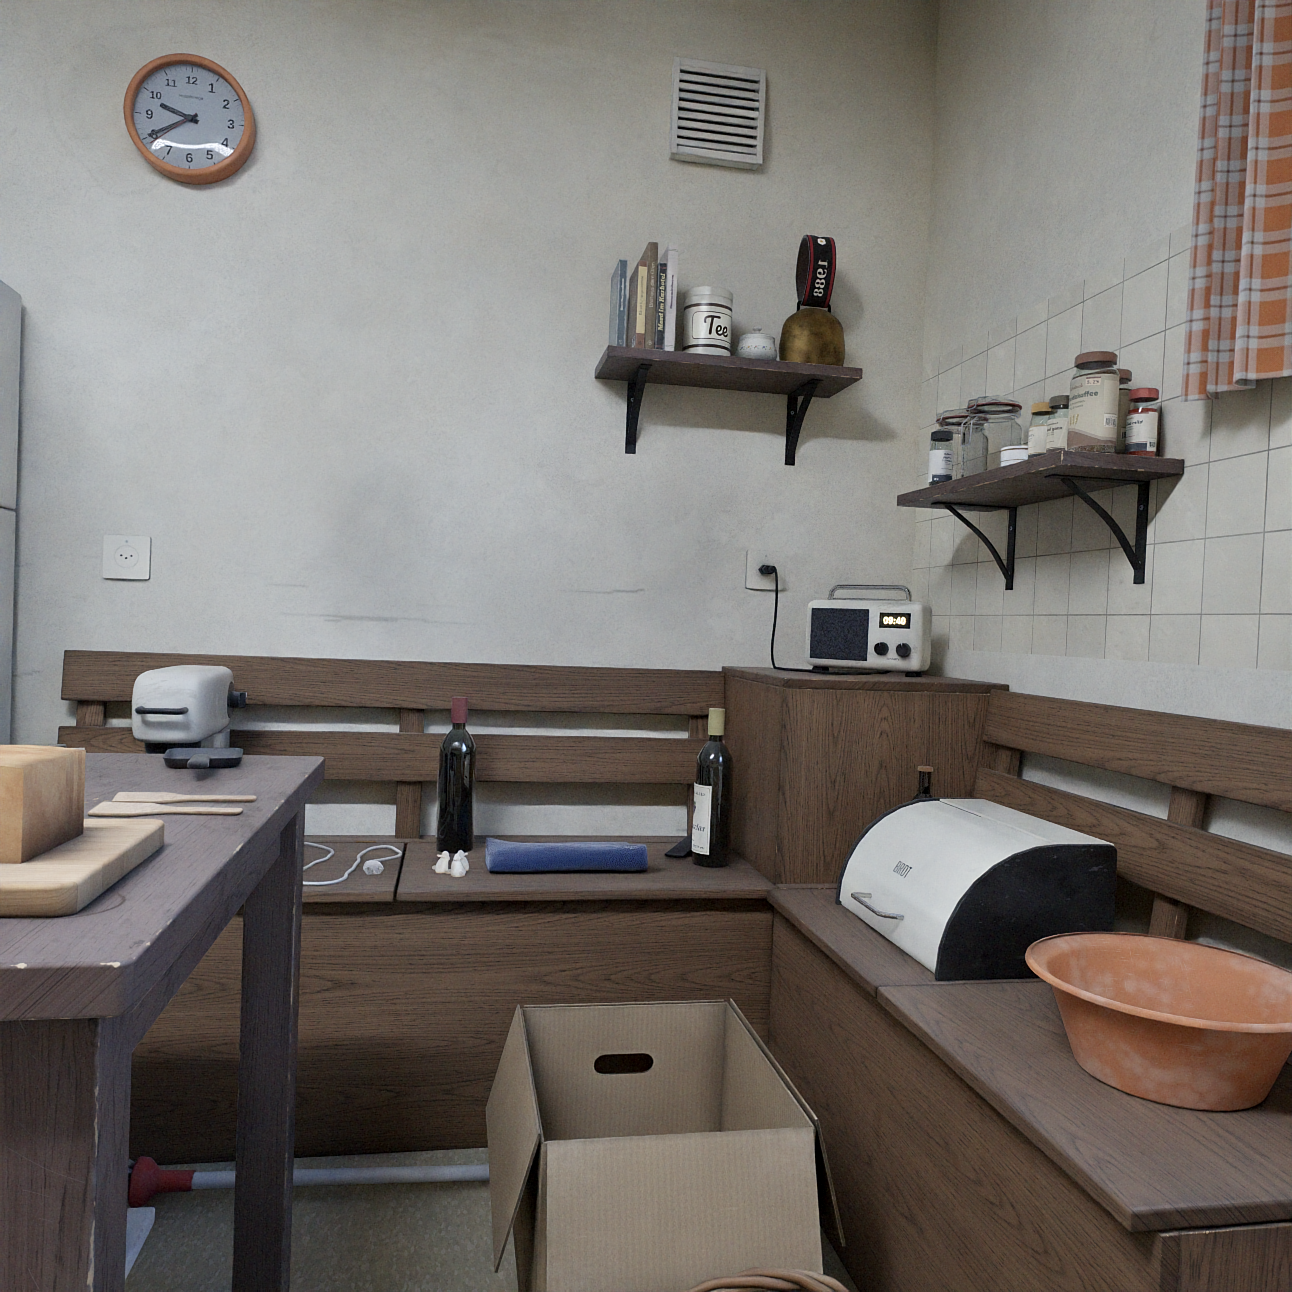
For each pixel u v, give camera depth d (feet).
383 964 5.733
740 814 6.924
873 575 7.770
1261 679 4.409
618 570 7.410
